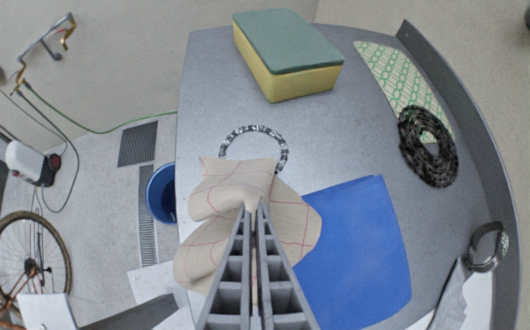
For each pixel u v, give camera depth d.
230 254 0.064
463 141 0.240
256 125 0.219
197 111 0.223
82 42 0.529
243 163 0.173
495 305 0.125
